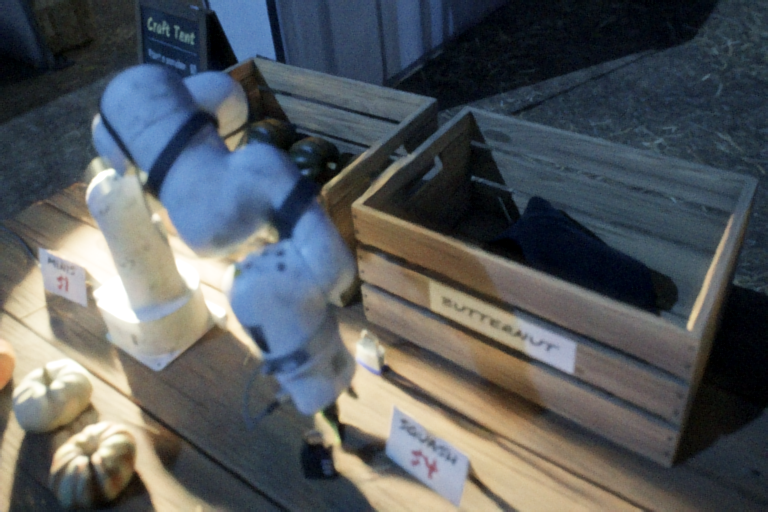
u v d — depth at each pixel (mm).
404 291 885
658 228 973
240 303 579
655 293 933
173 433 837
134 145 606
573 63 3833
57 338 990
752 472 745
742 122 3137
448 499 738
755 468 749
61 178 3087
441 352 901
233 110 743
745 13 4331
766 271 2271
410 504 738
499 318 796
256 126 1263
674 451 733
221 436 828
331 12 3106
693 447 775
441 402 851
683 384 682
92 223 1238
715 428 794
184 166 594
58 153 3295
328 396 619
